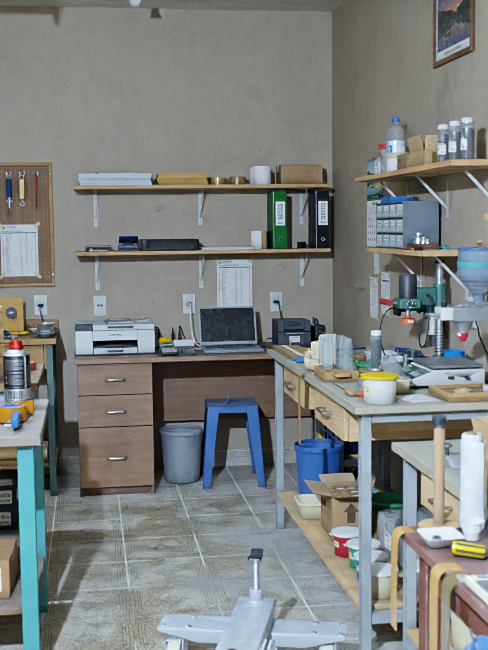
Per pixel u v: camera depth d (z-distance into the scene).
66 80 5.944
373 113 5.297
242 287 6.201
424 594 2.302
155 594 4.090
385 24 5.046
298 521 4.442
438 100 4.319
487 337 3.852
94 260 6.060
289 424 6.321
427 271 4.516
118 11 5.951
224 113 6.092
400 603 3.468
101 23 5.944
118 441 5.574
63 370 6.091
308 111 6.164
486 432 2.635
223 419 6.258
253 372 6.187
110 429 5.562
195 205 6.117
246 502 5.445
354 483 4.393
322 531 4.292
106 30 5.951
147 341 5.692
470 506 2.329
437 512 2.324
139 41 5.984
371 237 5.367
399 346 4.954
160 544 4.737
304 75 6.141
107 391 5.541
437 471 2.316
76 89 5.957
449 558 2.144
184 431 6.026
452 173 4.126
